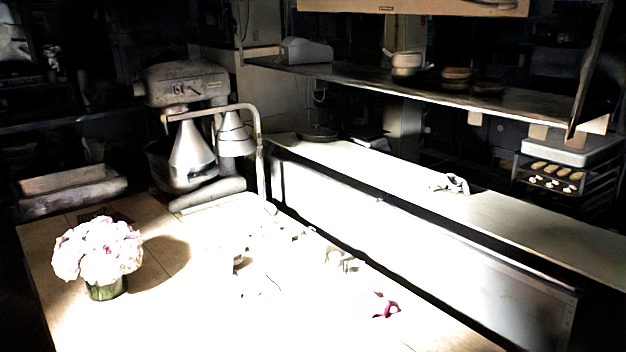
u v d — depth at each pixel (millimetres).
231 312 1739
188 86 2428
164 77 2354
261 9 3007
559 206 3481
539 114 1442
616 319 1782
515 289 1626
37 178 2789
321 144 2808
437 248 1878
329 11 2240
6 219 4464
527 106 1534
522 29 5429
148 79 2338
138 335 1637
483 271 1719
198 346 1577
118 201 2706
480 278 1739
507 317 1685
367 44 4856
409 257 2028
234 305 1778
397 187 2119
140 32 5278
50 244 2259
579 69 4910
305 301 1787
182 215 2511
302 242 2083
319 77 2273
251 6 2960
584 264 1497
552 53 5091
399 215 2012
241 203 2631
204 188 2627
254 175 3149
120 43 5237
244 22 2963
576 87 4843
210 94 2525
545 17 4947
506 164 5420
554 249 1591
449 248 1826
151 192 2760
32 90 4321
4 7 4512
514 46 5506
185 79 2413
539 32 4942
